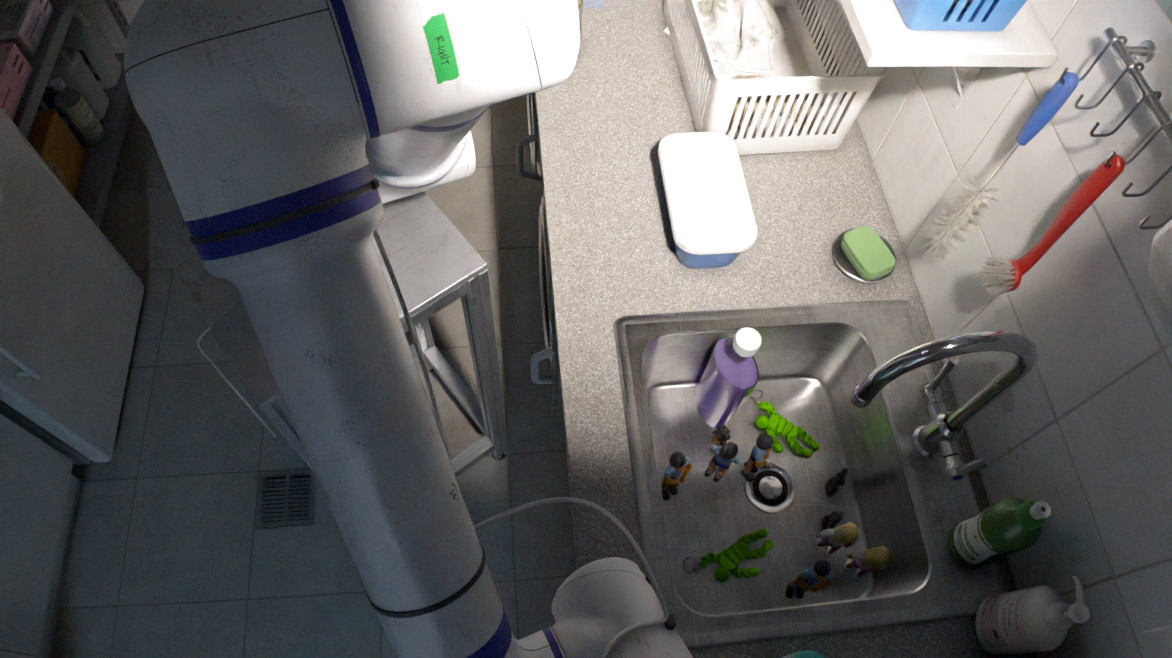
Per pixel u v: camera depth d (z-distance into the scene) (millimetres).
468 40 469
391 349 534
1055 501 961
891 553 1165
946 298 1199
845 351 1284
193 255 1226
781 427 1321
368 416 525
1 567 1527
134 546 1895
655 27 1562
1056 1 891
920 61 889
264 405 1114
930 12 868
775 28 1534
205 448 2029
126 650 1776
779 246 1310
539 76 516
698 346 1260
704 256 1236
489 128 2610
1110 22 808
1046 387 970
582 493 1091
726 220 1230
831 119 1449
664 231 1314
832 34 1417
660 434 1319
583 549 1053
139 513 1936
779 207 1351
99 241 1955
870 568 1156
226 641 1801
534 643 681
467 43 470
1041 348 975
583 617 699
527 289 2310
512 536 1959
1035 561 1006
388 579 568
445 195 2465
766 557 1226
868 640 1009
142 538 1906
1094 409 883
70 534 1897
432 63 469
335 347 506
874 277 1262
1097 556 885
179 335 2186
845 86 1261
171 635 1799
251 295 497
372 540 555
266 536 1927
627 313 1234
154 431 2044
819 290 1271
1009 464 1057
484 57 481
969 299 1135
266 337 509
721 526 1247
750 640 1001
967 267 1135
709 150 1299
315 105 457
